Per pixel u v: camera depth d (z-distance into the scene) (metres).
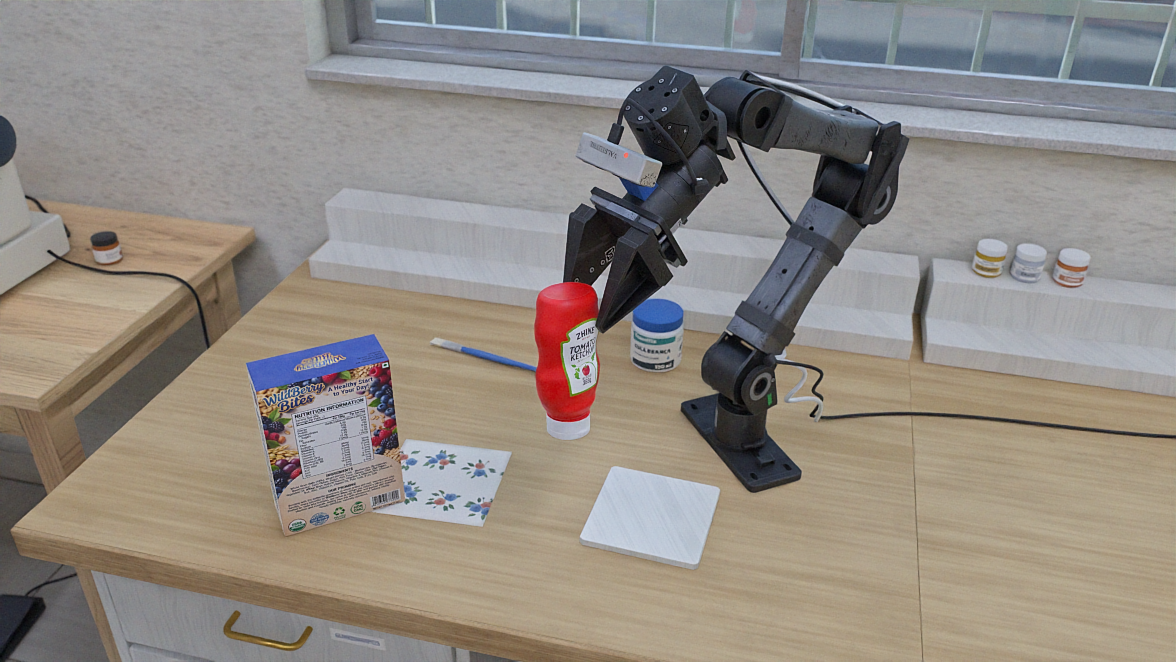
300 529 1.122
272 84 1.662
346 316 1.537
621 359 1.444
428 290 1.598
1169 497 1.201
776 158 1.516
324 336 1.485
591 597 1.047
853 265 1.493
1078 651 0.996
